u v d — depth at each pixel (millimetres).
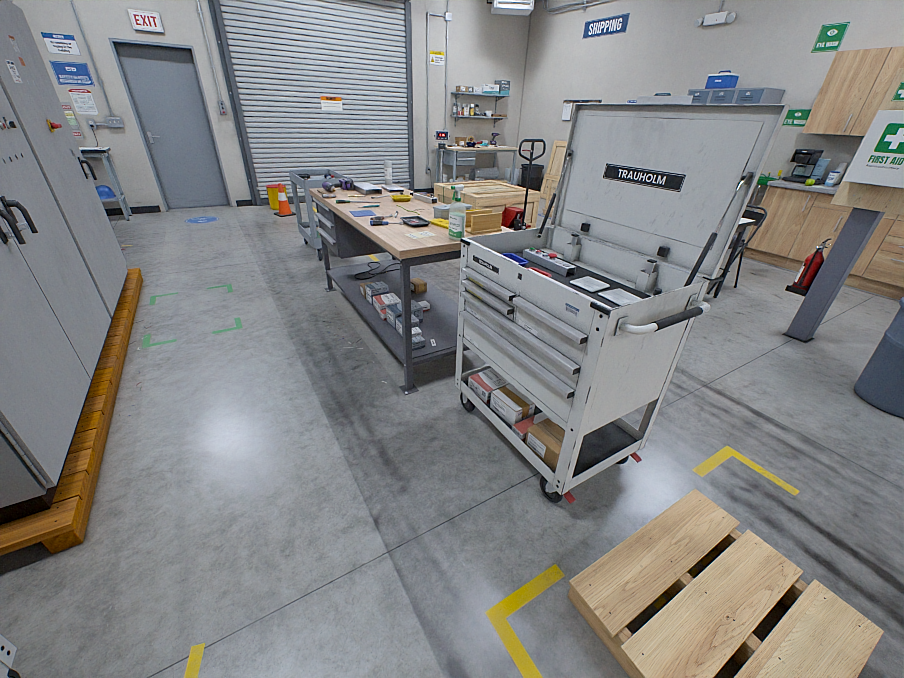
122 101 5122
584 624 1276
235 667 1146
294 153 6373
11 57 2054
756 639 1163
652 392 1549
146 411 2080
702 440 2035
